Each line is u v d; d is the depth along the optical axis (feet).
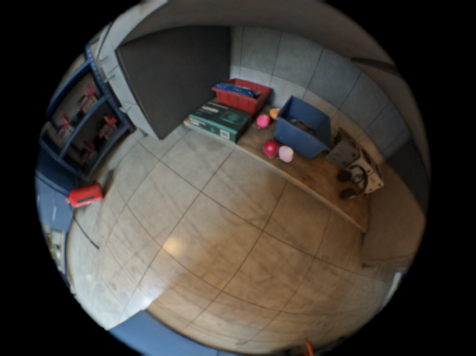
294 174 1.657
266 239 1.770
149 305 0.968
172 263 1.506
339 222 1.856
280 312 1.101
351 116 1.400
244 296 1.319
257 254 1.662
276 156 1.775
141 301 0.964
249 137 1.913
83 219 1.412
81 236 1.151
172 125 1.911
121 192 1.947
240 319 1.064
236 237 1.778
